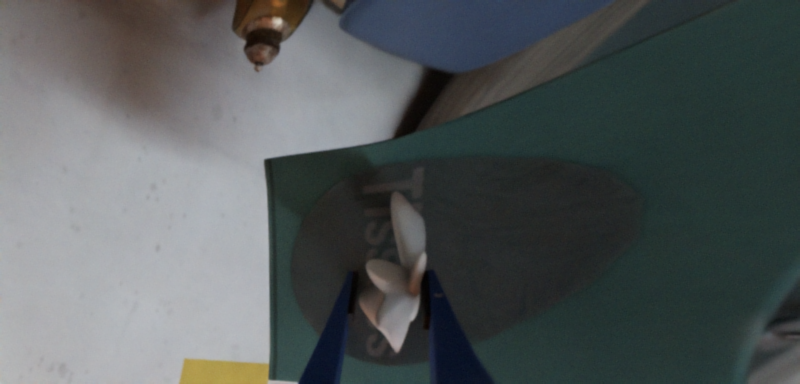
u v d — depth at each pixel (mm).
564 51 536
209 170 463
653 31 689
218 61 439
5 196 382
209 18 423
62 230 411
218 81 444
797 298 1015
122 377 476
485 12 404
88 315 442
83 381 457
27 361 425
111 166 417
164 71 417
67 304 430
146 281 461
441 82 590
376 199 180
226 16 431
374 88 545
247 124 471
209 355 521
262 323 545
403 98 572
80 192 410
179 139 440
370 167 179
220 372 533
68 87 383
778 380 1073
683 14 694
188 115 438
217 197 475
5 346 413
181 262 474
